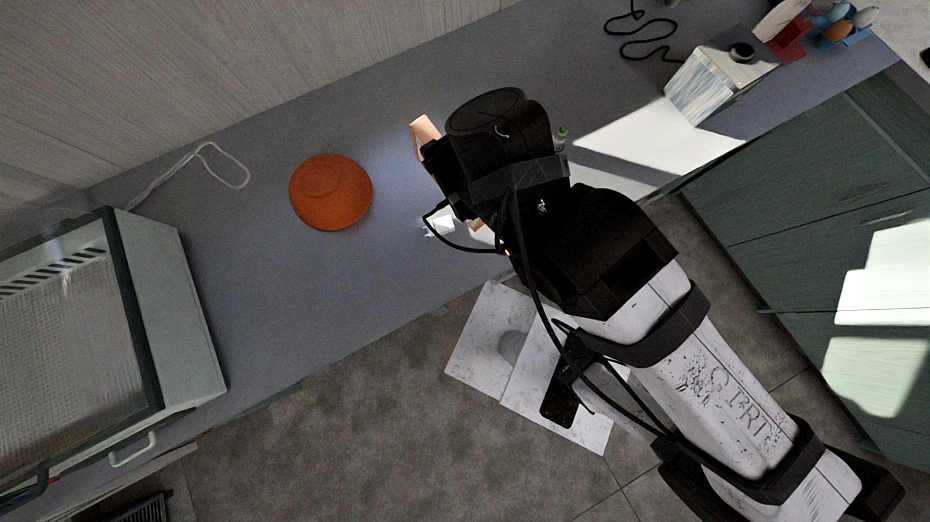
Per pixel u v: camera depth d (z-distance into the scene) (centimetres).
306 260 63.9
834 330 118.0
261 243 64.9
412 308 61.3
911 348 99.4
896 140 82.8
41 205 68.0
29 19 43.9
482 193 19.5
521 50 76.4
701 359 17.0
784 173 108.5
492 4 78.0
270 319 61.0
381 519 128.6
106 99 56.6
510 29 78.0
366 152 69.9
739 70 59.9
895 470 131.1
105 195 67.9
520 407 60.8
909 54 74.9
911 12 78.1
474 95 73.3
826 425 135.5
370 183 66.8
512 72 74.8
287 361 59.0
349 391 140.9
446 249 64.1
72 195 68.0
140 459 55.2
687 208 160.9
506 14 79.2
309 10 59.7
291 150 70.2
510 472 132.4
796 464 16.4
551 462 133.1
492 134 16.2
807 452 16.5
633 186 67.2
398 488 131.3
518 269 20.0
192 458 134.9
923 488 129.4
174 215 66.6
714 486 20.6
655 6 79.4
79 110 56.1
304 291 62.3
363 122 71.8
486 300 149.0
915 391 103.8
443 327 147.4
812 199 104.6
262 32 59.2
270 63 64.8
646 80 73.9
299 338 60.1
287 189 67.8
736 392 16.9
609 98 72.7
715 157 68.7
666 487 130.4
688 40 76.6
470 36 77.6
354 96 73.6
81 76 52.1
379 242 64.7
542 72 74.7
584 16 78.8
